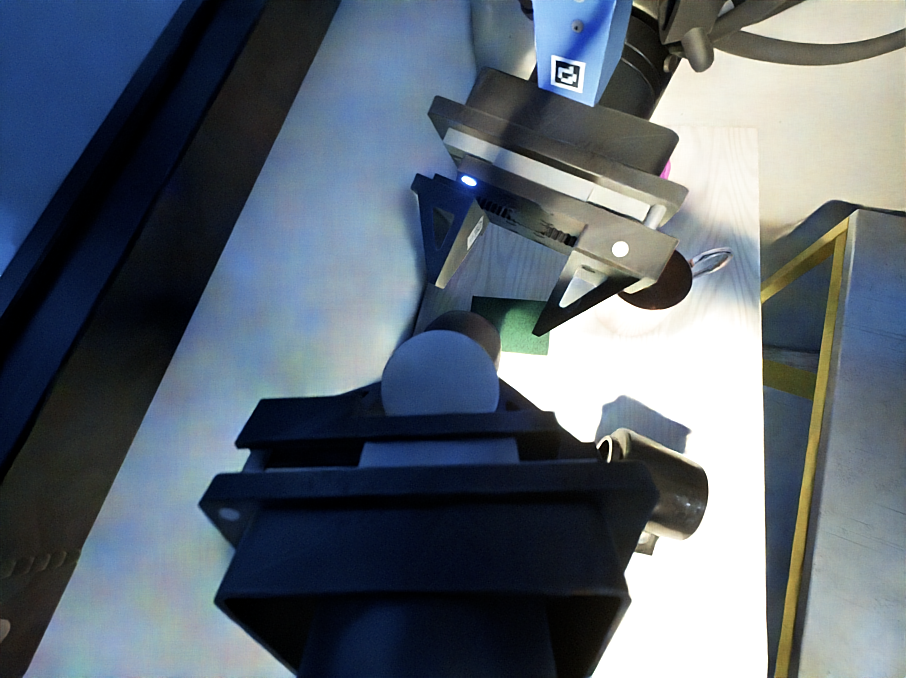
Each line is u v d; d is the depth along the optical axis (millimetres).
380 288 387
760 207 719
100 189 144
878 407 467
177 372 179
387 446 97
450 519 81
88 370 126
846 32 451
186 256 153
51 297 129
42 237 133
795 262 670
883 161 584
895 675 386
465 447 95
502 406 138
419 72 389
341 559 76
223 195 165
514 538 77
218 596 74
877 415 464
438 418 101
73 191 139
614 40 121
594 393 444
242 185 174
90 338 125
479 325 225
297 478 88
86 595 156
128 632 177
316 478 88
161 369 151
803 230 747
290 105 195
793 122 561
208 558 219
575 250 145
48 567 124
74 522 130
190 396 188
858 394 475
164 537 188
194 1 170
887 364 481
